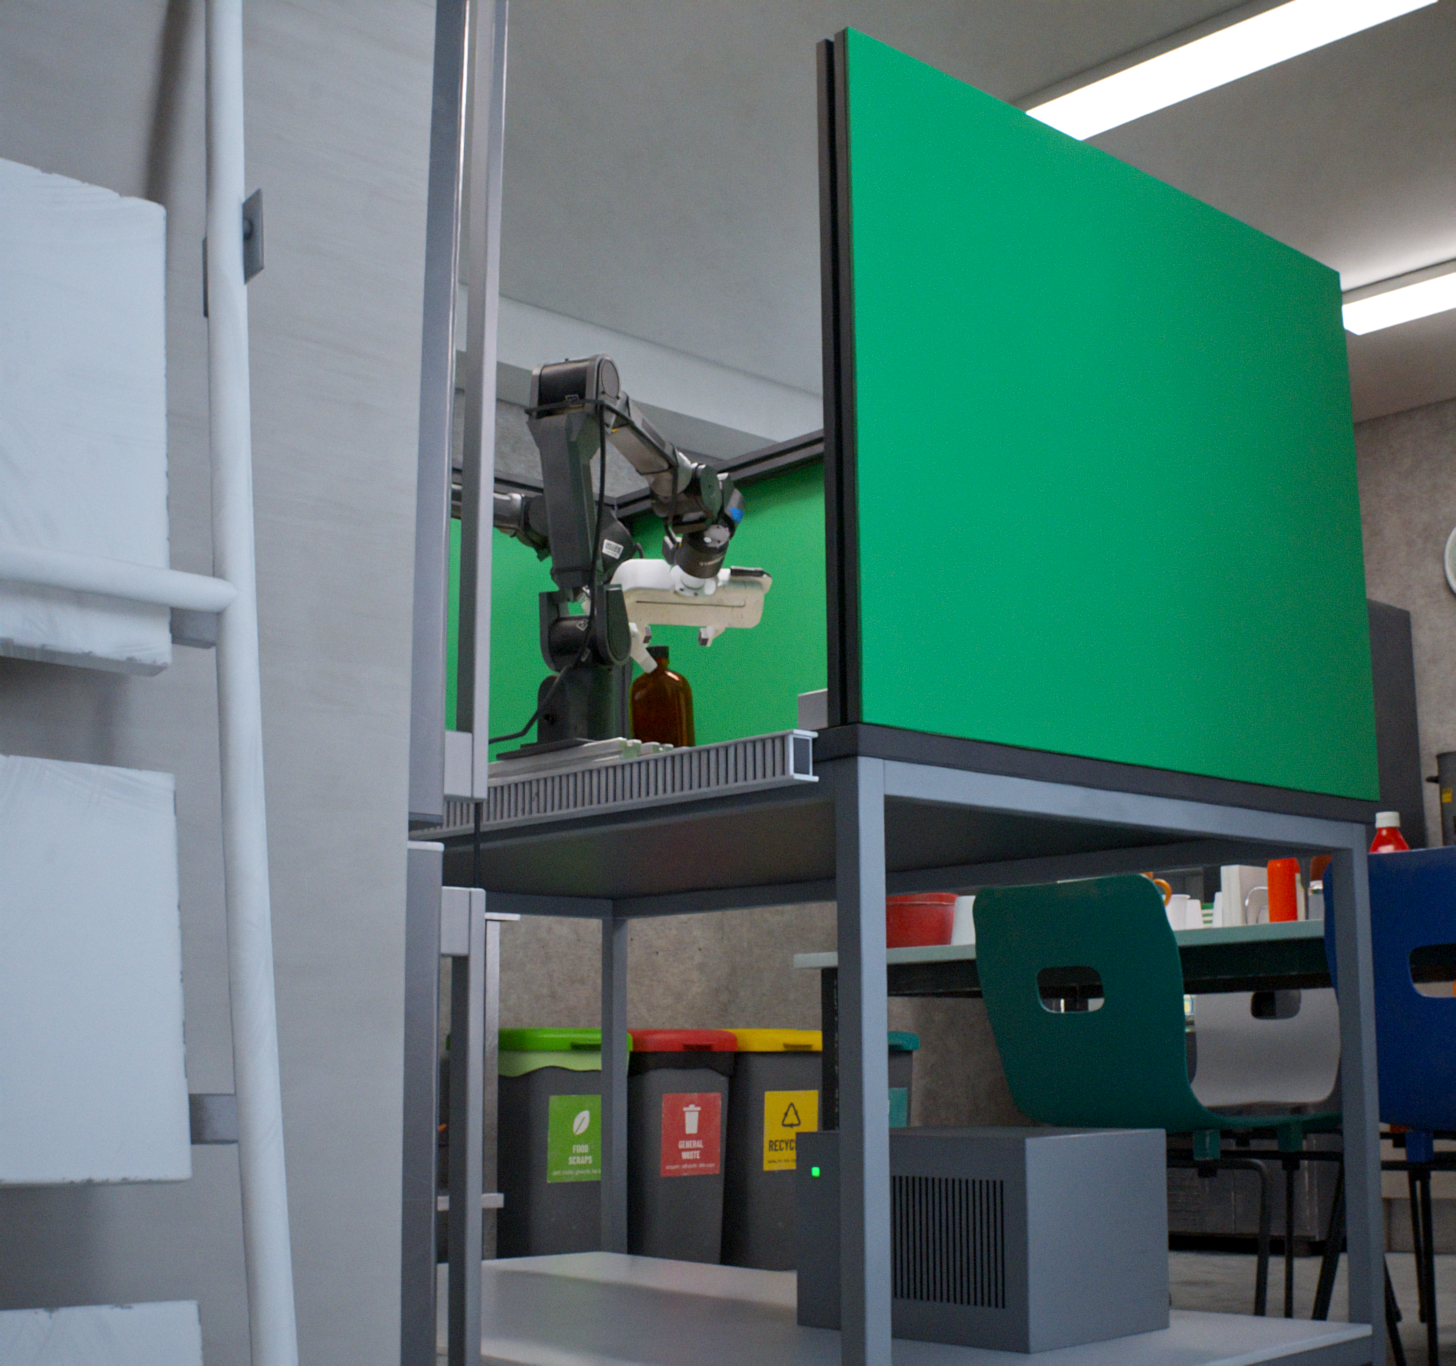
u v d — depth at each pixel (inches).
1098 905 109.50
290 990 44.74
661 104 157.30
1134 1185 86.67
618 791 75.22
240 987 35.72
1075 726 75.57
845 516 69.56
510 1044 178.94
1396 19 142.41
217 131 43.65
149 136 45.36
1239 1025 161.20
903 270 72.70
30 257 39.06
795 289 196.27
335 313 48.36
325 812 46.11
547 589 131.89
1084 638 76.79
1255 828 84.22
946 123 75.89
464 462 54.63
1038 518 75.94
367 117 49.89
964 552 72.60
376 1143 45.68
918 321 72.83
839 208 71.86
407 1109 47.44
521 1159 177.39
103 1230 40.68
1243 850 94.13
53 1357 32.61
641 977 209.62
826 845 97.06
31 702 41.42
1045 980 127.53
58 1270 39.83
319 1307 43.94
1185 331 85.19
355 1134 45.33
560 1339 86.08
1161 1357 78.49
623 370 207.59
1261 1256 104.06
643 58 149.78
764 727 123.22
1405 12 141.34
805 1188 91.42
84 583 36.00
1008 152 78.36
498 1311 95.60
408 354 49.74
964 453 73.47
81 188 40.42
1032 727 73.77
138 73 45.37
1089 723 76.20
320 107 48.91
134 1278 40.98
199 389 45.39
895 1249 86.73
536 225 180.52
